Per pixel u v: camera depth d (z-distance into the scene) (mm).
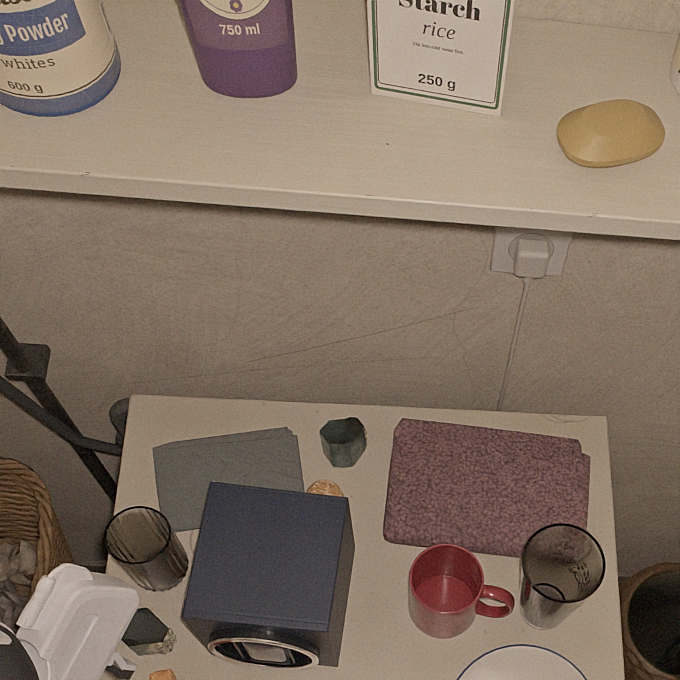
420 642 1012
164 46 650
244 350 1134
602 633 1047
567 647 1035
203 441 1049
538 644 1031
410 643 1009
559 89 692
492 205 645
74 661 726
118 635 756
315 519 891
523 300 1015
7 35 555
